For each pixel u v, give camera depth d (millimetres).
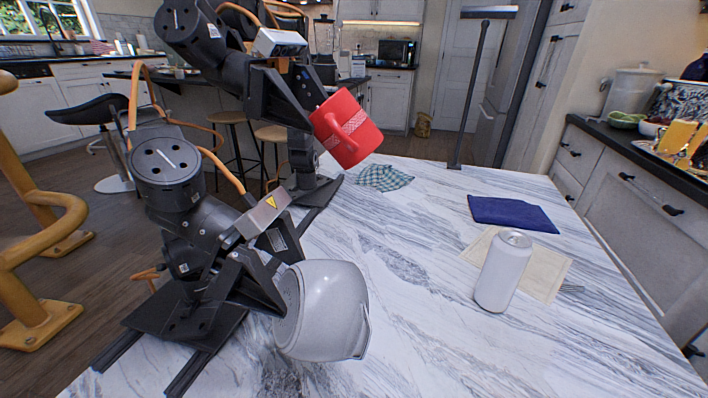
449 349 477
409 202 906
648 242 847
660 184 829
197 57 361
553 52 1768
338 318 313
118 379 419
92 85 3237
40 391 1065
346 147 366
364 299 337
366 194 943
